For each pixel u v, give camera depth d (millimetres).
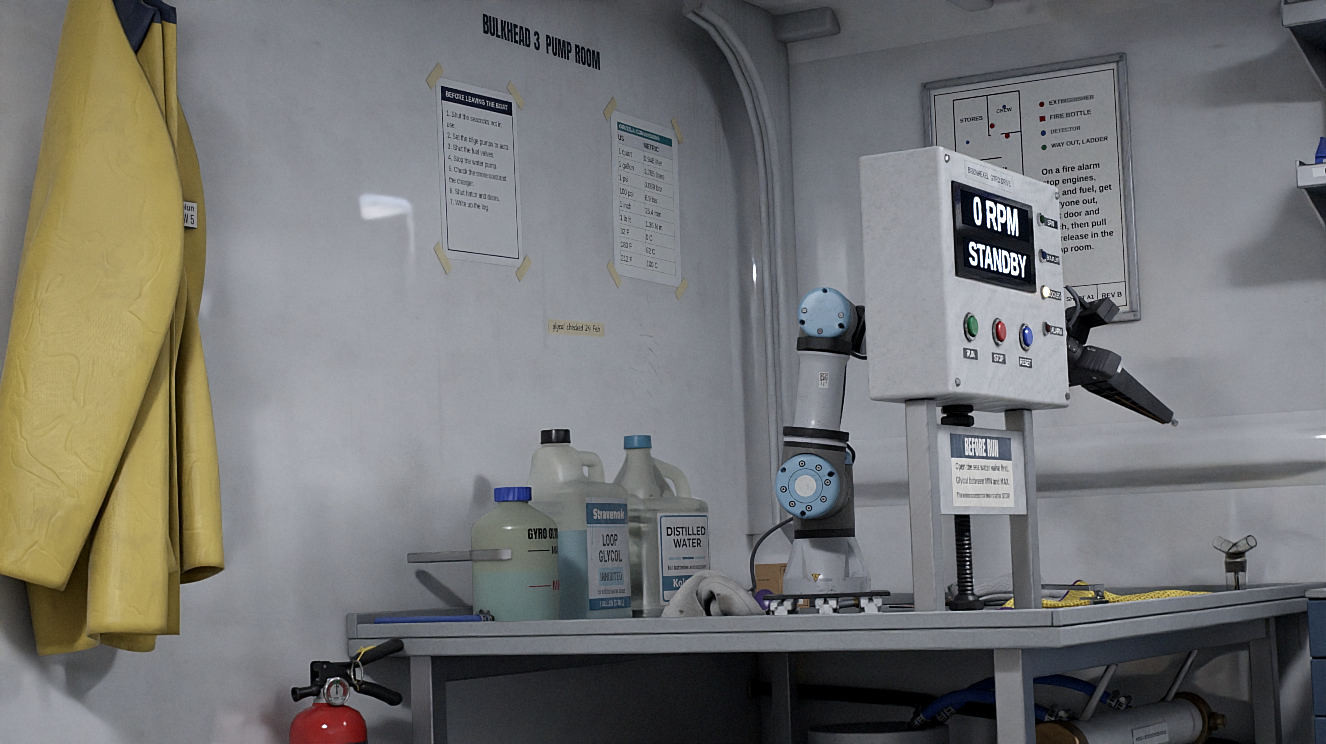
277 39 3061
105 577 2500
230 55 2975
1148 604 2827
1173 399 3738
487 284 3451
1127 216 3785
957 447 2780
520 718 3439
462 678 3145
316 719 2901
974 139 3940
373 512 3165
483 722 3355
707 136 4095
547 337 3585
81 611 2578
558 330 3612
